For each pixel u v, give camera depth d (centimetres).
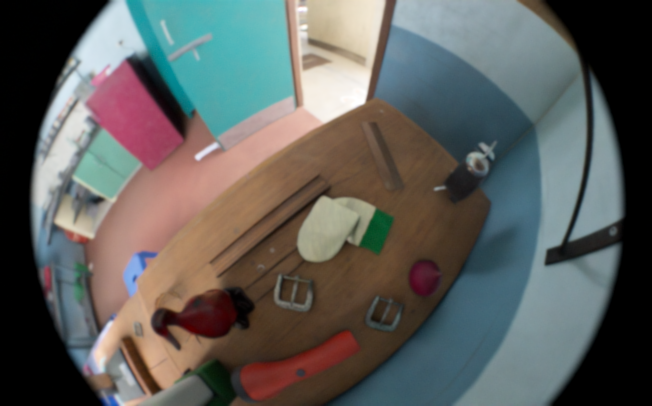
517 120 30.0
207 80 76.5
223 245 26.2
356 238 27.2
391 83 65.3
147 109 82.6
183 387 8.6
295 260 26.0
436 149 35.2
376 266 25.9
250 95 109.6
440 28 30.3
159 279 22.5
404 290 24.4
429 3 24.7
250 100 113.3
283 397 16.9
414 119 69.9
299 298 23.9
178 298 21.8
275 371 15.6
